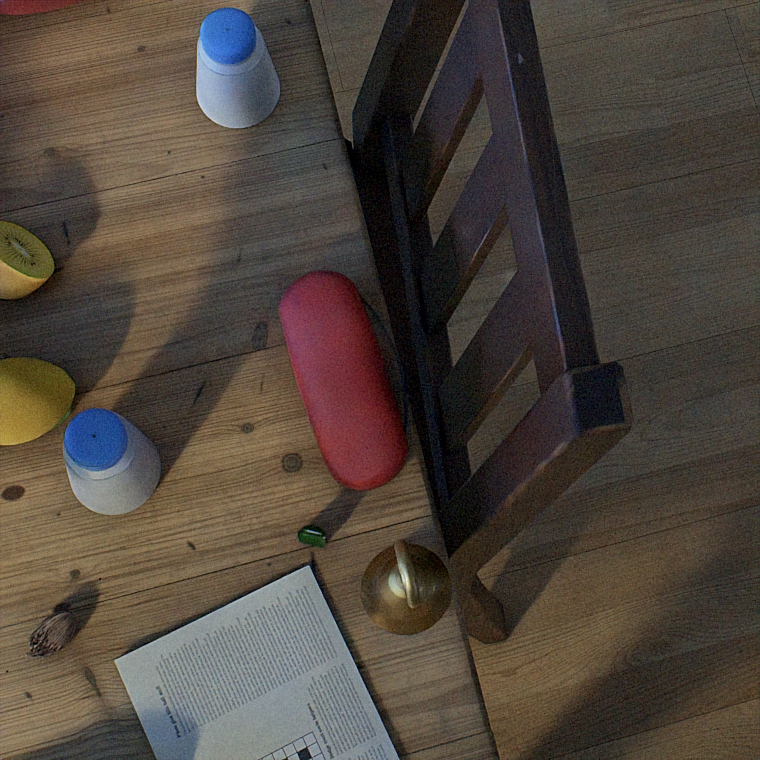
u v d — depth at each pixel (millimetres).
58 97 1414
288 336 1336
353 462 1302
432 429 1534
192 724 1255
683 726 2030
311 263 1388
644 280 2211
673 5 2348
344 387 1316
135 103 1418
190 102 1424
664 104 2297
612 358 2172
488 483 1321
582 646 2049
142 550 1299
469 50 1335
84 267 1368
